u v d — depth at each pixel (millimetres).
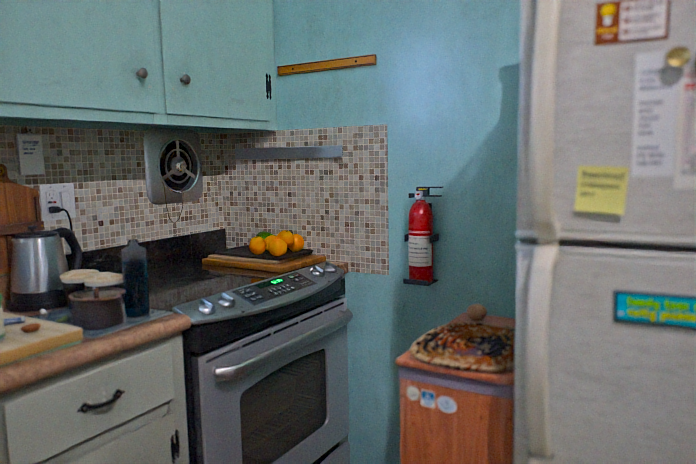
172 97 1842
